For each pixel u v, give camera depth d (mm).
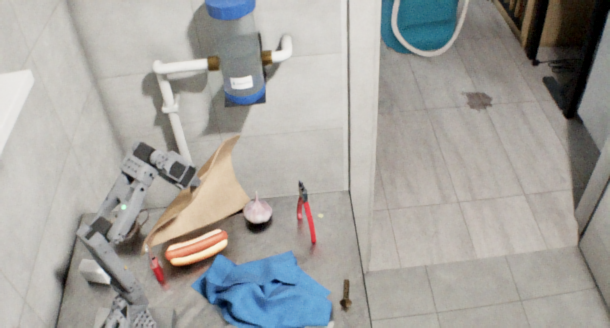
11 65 880
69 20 1157
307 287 993
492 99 2710
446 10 2859
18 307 831
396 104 2716
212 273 1021
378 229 2175
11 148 869
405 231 2160
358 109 1442
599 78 2240
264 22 1237
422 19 2868
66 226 1074
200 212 1128
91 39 1222
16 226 862
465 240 2110
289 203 1143
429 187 2316
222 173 1200
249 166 1575
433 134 2548
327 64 1338
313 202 1141
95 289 1011
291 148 1536
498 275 1985
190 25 1225
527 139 2491
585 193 2038
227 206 1139
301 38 1277
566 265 1988
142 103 1376
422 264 2045
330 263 1032
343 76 1376
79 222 1145
